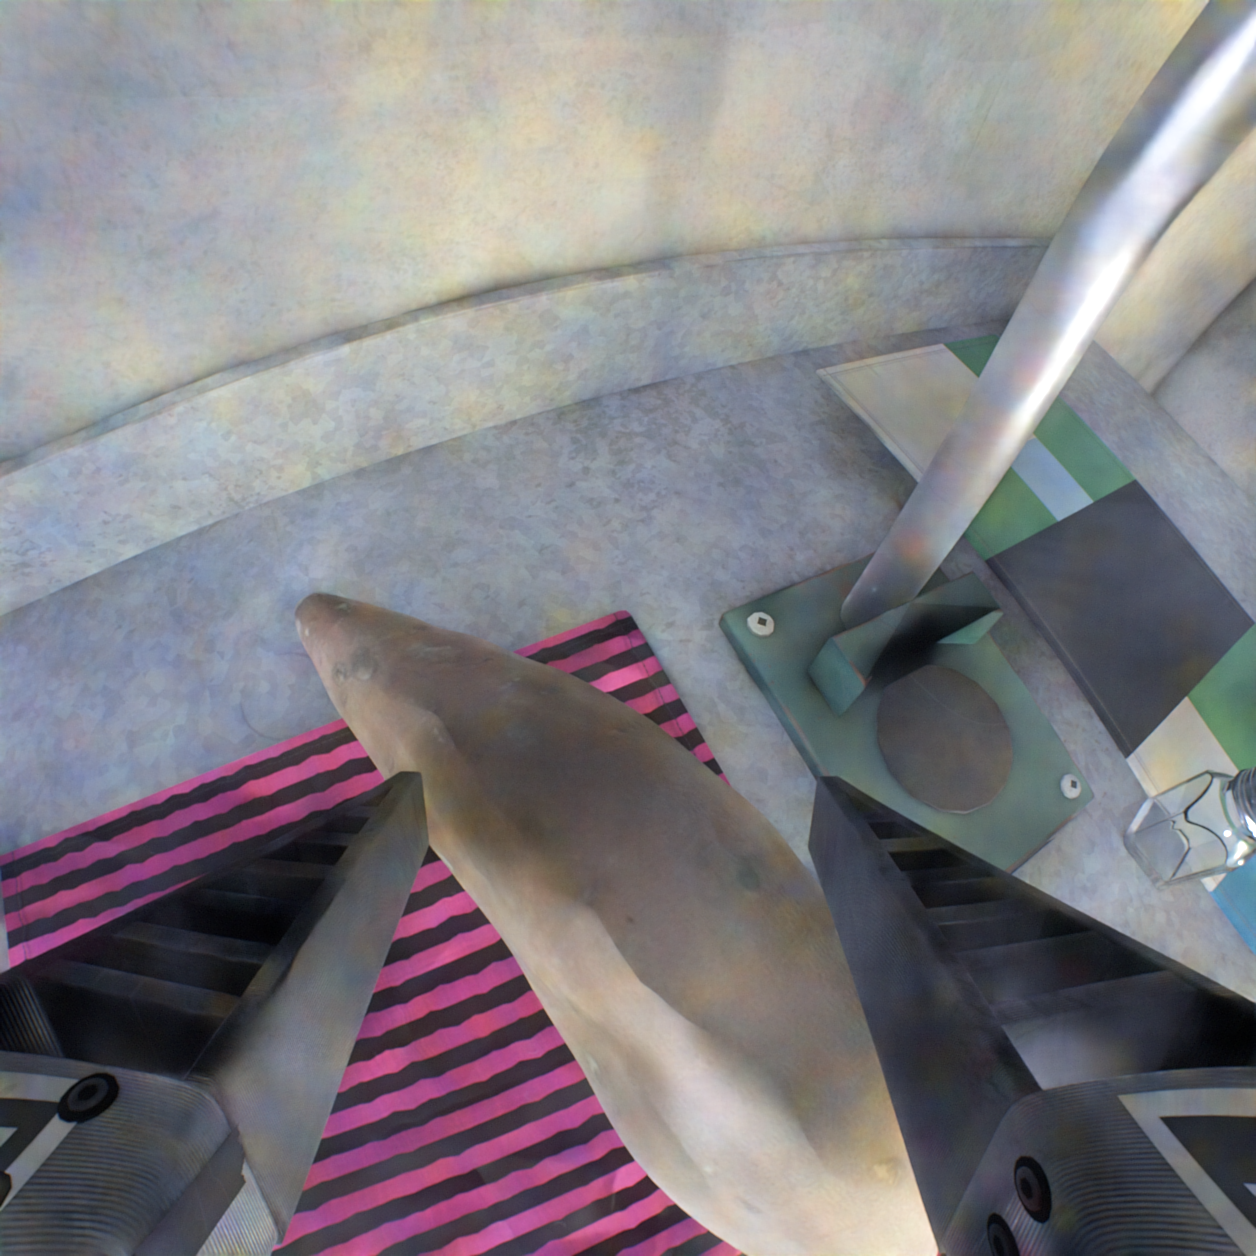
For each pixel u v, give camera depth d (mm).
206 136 215
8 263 215
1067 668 372
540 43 242
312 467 377
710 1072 95
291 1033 67
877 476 432
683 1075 96
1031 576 402
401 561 368
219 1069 52
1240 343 822
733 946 103
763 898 107
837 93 317
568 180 313
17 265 217
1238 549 455
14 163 194
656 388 452
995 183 424
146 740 306
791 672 342
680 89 287
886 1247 90
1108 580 410
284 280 289
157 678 322
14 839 271
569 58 253
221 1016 60
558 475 406
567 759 123
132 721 309
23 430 270
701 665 354
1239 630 406
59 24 176
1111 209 147
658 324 409
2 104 183
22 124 188
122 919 72
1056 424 488
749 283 409
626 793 118
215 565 357
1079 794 322
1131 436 506
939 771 319
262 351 316
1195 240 617
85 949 66
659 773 120
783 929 105
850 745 326
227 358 308
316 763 309
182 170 221
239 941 72
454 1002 266
